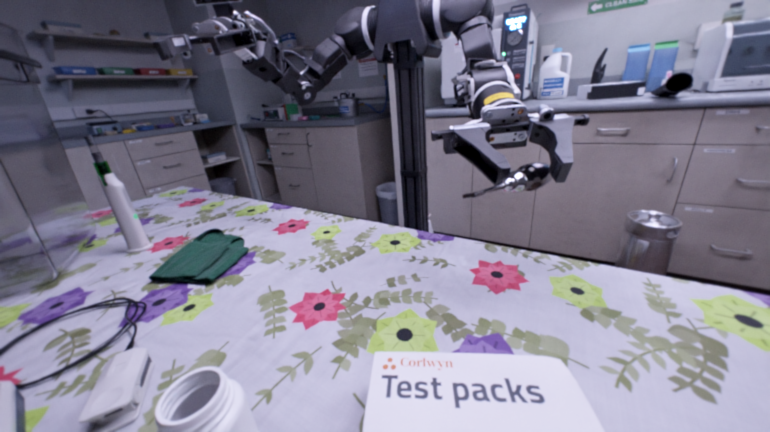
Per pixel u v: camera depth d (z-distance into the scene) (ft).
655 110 3.844
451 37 4.830
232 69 8.122
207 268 1.433
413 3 2.094
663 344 0.873
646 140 3.998
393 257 1.457
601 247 4.761
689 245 4.171
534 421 0.589
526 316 1.021
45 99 6.494
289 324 1.080
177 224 2.127
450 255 1.431
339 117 7.447
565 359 0.853
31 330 1.127
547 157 4.689
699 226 4.040
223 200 2.580
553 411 0.604
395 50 2.365
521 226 5.308
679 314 0.973
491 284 1.199
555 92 5.198
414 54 2.304
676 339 0.885
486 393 0.651
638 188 4.234
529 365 0.708
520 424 0.586
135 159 6.537
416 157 2.619
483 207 5.548
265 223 2.007
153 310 1.222
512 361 0.721
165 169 7.067
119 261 1.660
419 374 0.708
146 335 1.088
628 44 5.129
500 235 5.577
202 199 2.661
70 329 1.154
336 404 0.784
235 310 1.179
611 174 4.338
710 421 0.674
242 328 1.081
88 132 6.486
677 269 4.345
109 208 2.639
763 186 3.594
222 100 8.407
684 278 4.537
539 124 1.031
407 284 1.245
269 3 8.710
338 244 1.633
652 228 3.643
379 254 1.495
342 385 0.835
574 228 4.865
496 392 0.652
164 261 1.616
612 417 0.699
